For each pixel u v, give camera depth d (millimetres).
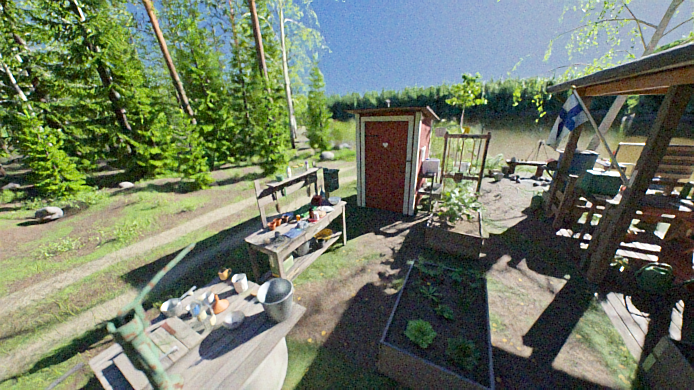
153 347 1212
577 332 2144
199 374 1422
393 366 1778
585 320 2257
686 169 3440
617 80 2734
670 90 1955
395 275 3053
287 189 3014
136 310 1134
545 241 3667
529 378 1796
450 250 3435
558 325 2227
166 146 8582
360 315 2456
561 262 3145
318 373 1912
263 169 8664
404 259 3371
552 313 2362
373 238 3972
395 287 2837
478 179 5170
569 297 2556
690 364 1448
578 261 3148
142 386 1318
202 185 7266
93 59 6691
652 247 3367
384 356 1788
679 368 1501
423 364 1603
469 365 1540
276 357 1719
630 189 2291
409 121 4090
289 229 2726
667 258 3104
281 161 8430
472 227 3454
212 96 10236
